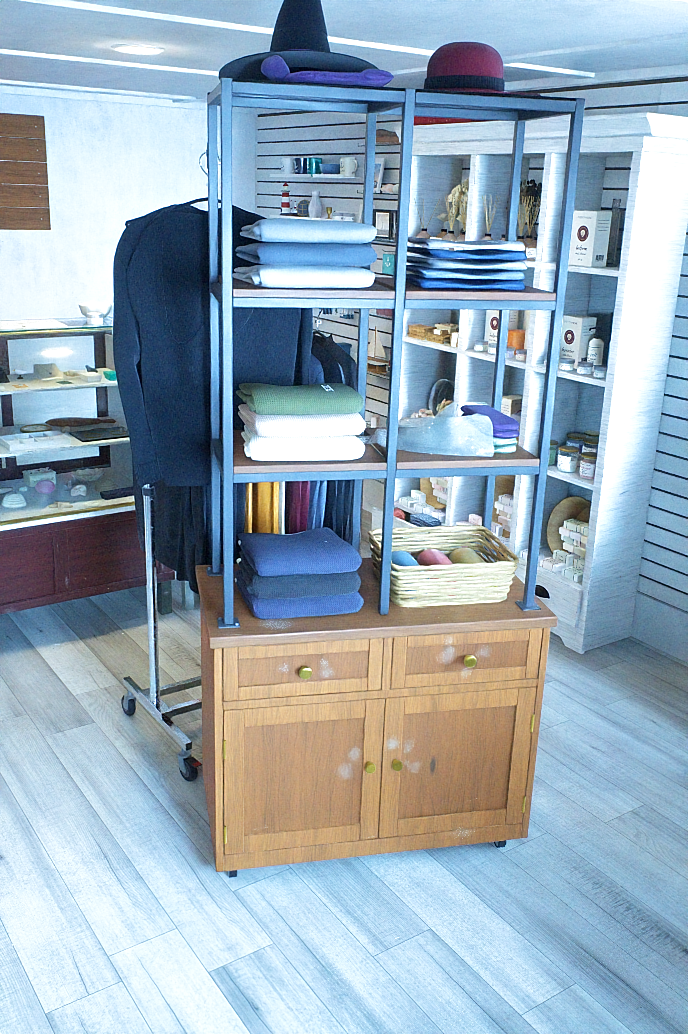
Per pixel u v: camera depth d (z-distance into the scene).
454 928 2.461
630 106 3.778
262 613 2.371
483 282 2.328
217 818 2.470
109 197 5.686
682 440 3.789
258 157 6.090
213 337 2.473
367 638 2.382
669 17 2.665
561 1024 2.185
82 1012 2.174
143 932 2.413
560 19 2.750
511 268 2.272
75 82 4.918
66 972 2.282
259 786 2.473
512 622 2.453
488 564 2.489
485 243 2.299
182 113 5.789
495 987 2.281
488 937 2.435
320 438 2.305
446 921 2.484
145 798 2.941
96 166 5.595
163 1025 2.147
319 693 2.417
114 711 3.420
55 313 5.697
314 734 2.458
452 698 2.503
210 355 2.487
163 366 2.543
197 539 2.823
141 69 4.122
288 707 2.412
